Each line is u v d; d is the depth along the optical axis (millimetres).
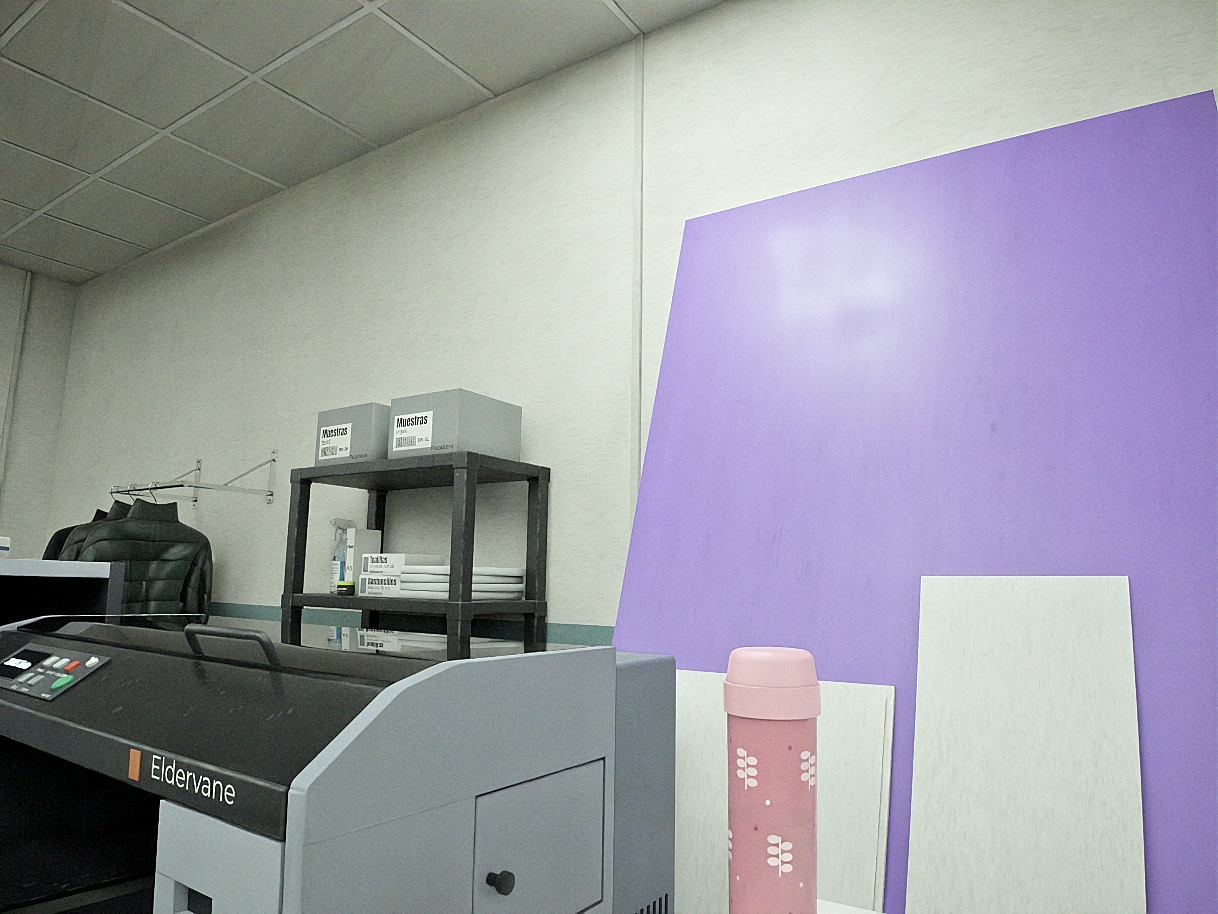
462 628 1973
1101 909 1073
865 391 1661
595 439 2277
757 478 1712
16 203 3502
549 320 2439
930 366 1605
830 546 1556
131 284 4131
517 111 2656
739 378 1855
